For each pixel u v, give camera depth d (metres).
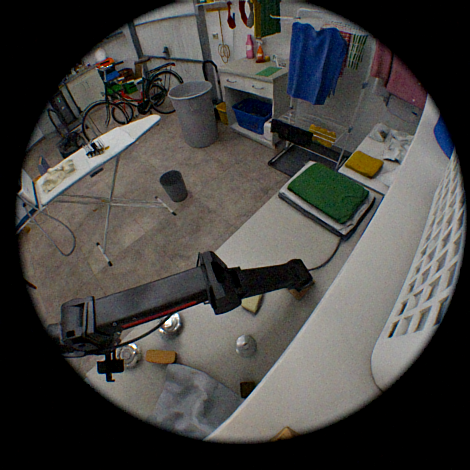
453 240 0.084
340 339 0.129
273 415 0.106
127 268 1.718
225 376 0.519
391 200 0.194
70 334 0.253
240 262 0.719
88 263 1.775
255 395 0.114
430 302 0.077
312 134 1.702
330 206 0.763
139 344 0.580
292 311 0.609
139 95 4.154
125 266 1.731
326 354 0.125
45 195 1.089
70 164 1.208
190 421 0.420
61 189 1.103
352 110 1.931
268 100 2.573
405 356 0.071
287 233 0.773
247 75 1.927
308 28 1.127
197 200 2.121
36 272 1.745
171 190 1.952
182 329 0.602
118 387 0.503
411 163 0.224
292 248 0.734
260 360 0.537
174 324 0.586
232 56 2.470
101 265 1.753
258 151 2.525
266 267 0.471
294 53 1.310
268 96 1.965
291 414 0.106
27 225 2.156
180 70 3.354
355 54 1.376
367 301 0.142
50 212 2.239
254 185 2.180
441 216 0.128
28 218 1.015
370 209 0.795
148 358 0.527
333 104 2.032
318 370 0.119
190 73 3.236
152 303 0.288
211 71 2.840
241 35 2.162
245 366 0.531
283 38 1.881
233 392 0.488
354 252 0.166
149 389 0.503
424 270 0.111
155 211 2.080
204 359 0.549
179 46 2.928
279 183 2.167
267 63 2.070
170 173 2.052
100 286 1.631
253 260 0.719
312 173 0.873
